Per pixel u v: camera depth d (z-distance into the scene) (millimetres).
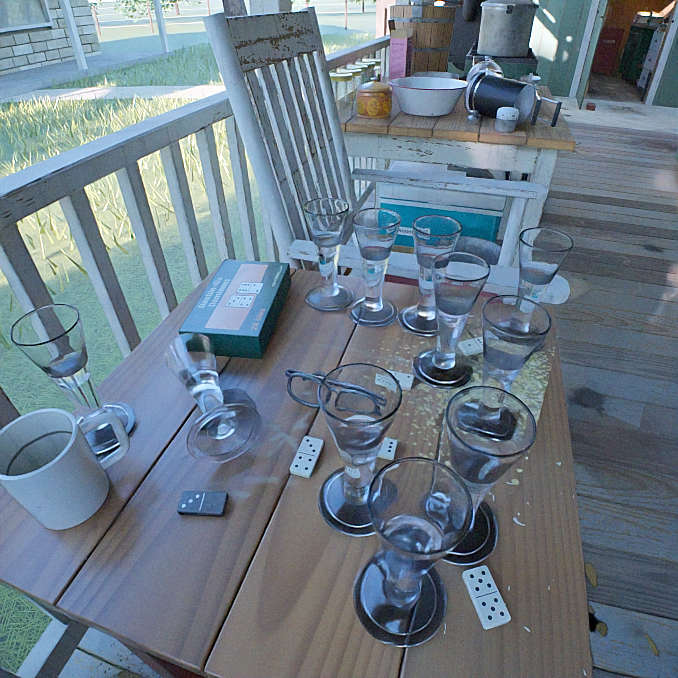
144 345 634
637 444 1296
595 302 1890
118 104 5589
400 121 1353
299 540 408
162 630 346
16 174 591
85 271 2166
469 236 1842
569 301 1897
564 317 1806
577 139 3997
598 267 2128
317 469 469
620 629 907
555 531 409
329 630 347
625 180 3131
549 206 2725
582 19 5140
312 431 510
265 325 614
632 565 1015
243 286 679
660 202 2803
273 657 332
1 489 447
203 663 330
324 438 501
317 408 538
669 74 5197
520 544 401
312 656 333
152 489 450
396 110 1481
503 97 1271
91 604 361
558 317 1806
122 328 814
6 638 907
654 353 1622
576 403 1433
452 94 1355
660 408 1406
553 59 5500
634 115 4917
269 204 846
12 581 373
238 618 355
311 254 859
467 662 327
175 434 509
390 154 1407
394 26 1648
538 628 344
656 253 2245
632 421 1367
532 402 539
